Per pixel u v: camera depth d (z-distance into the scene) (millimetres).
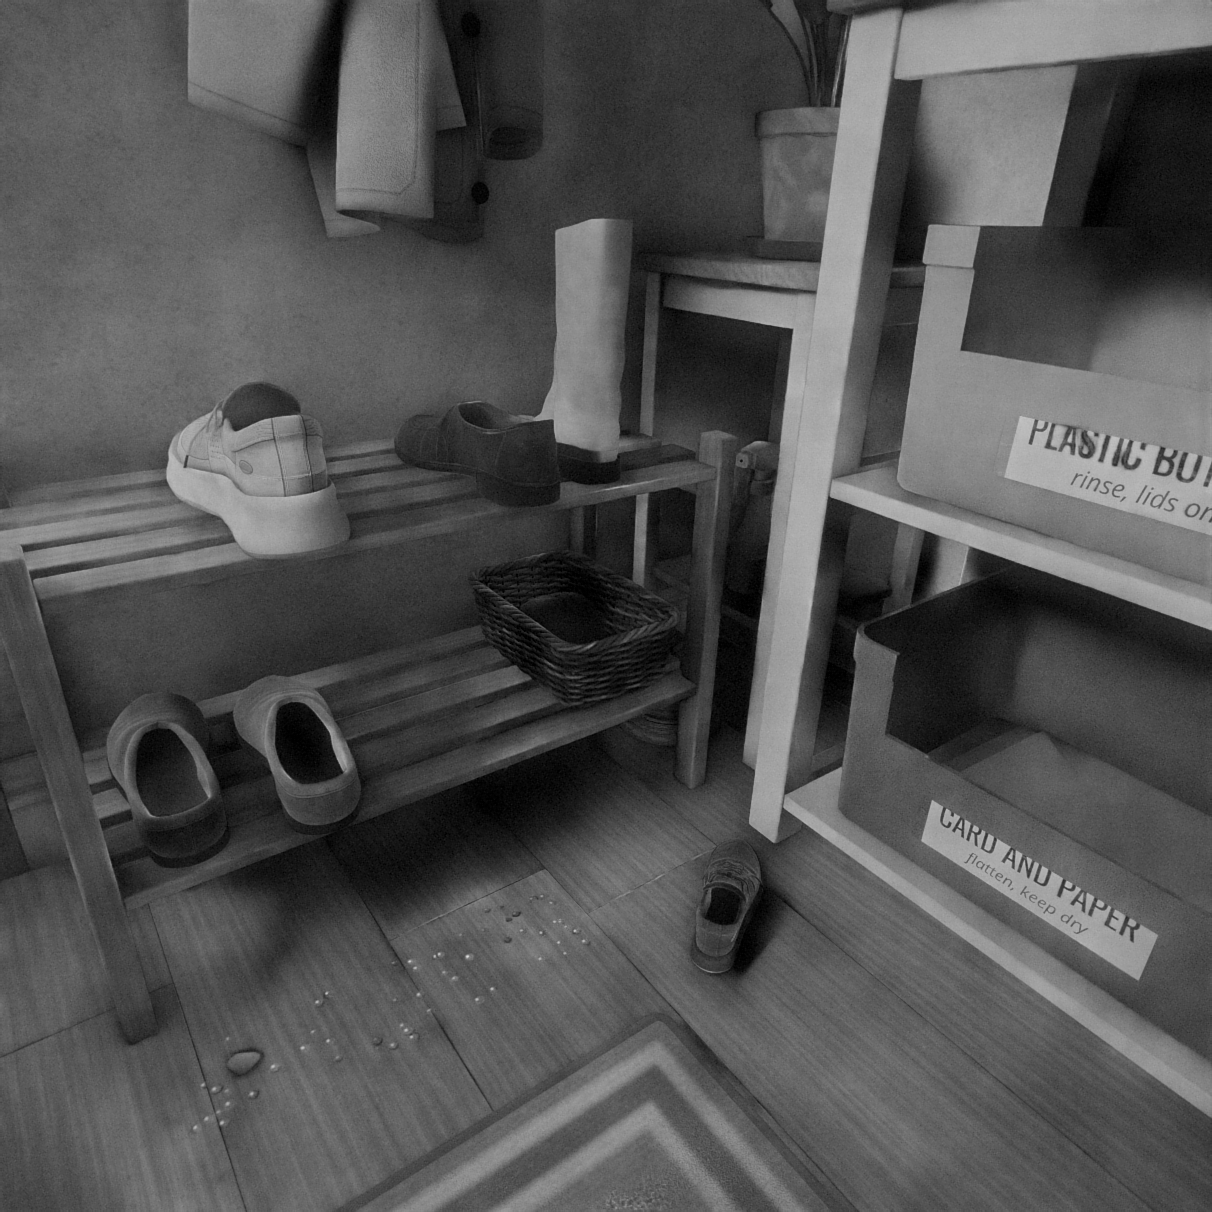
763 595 1004
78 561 616
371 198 706
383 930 840
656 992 783
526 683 990
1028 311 798
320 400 912
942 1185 635
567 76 941
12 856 882
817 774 987
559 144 964
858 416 774
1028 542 647
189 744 760
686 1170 635
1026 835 729
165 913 852
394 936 834
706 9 1010
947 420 703
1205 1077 644
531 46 736
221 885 888
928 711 971
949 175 1038
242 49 669
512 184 949
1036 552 642
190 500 727
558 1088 691
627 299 751
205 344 828
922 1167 647
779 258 961
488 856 938
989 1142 666
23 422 765
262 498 612
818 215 932
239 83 679
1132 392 583
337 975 790
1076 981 721
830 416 765
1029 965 735
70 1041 722
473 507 744
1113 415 596
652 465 903
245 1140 651
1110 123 837
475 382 1011
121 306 776
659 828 988
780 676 896
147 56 722
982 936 765
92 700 888
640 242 1074
